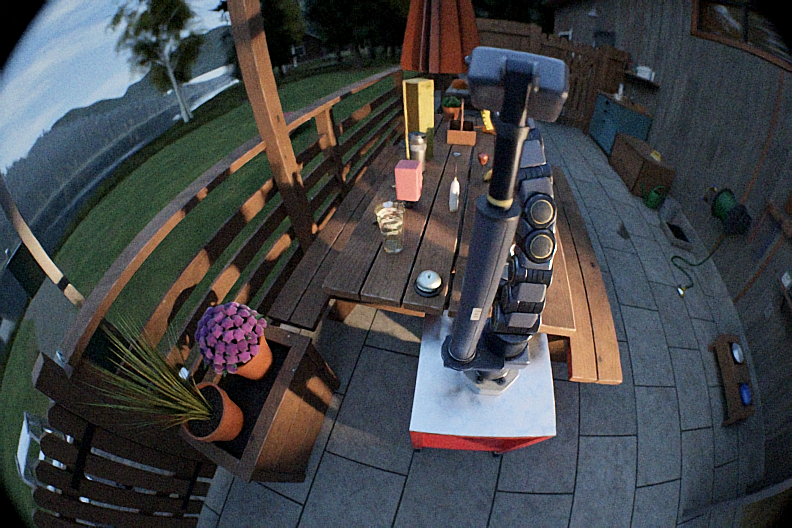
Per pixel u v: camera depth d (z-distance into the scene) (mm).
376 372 1358
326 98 1466
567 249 1258
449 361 547
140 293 1831
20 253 255
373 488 974
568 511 784
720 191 1108
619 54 2440
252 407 819
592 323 968
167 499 589
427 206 1012
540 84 183
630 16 1874
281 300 1146
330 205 1800
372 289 762
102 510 261
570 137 3594
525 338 499
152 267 2061
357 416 1207
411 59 1856
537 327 479
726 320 1188
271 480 736
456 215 966
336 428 1167
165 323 718
